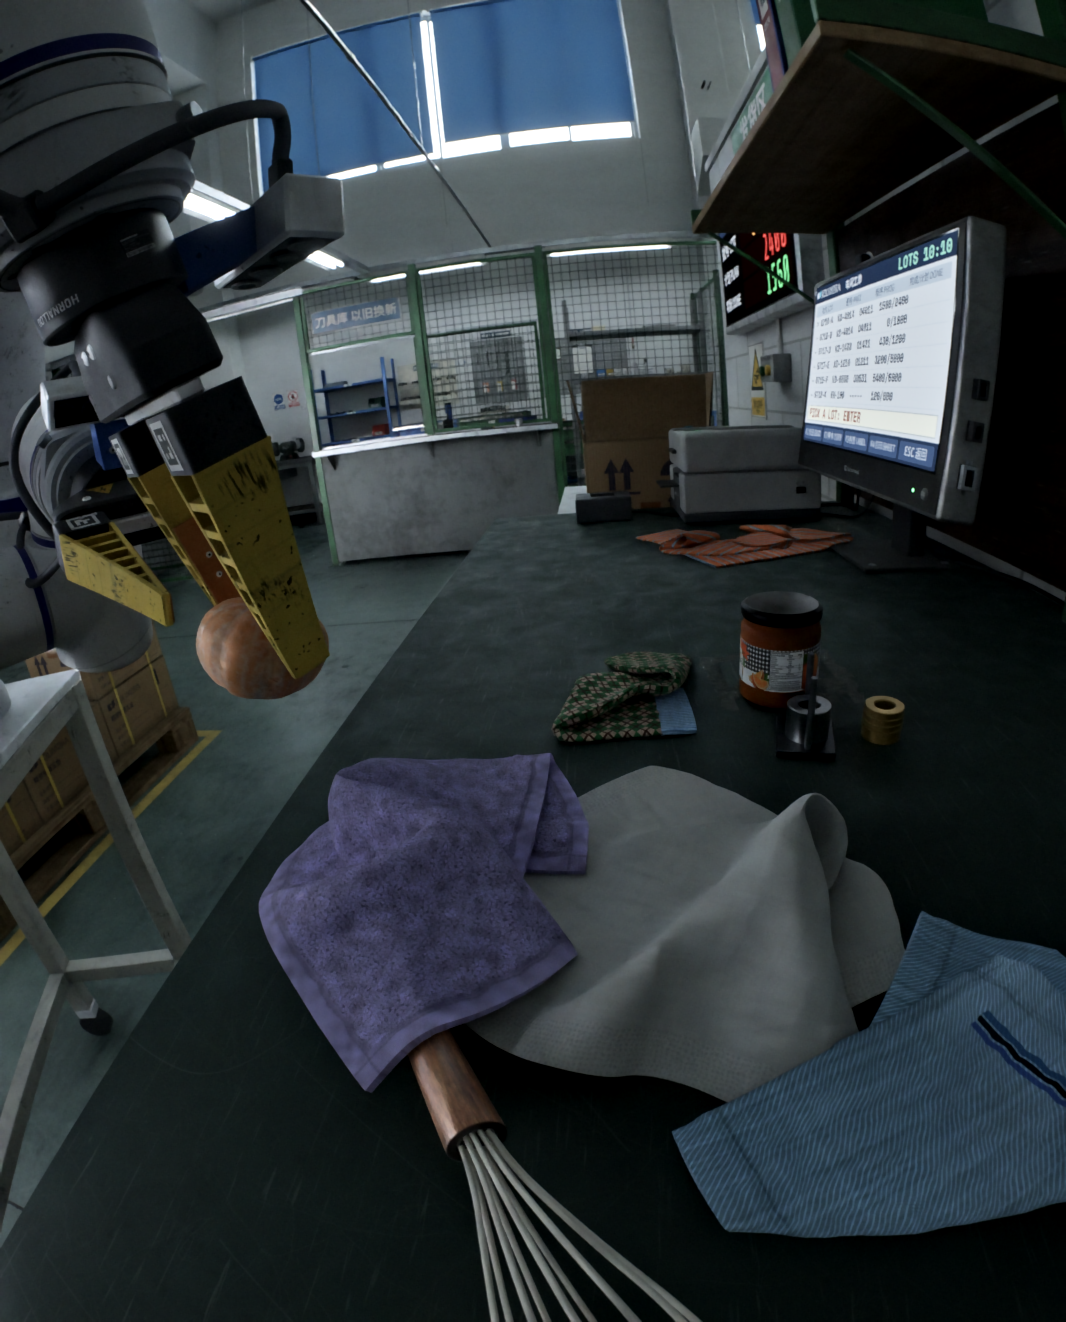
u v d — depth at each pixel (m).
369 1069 0.216
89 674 1.839
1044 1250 0.111
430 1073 0.207
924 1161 0.150
